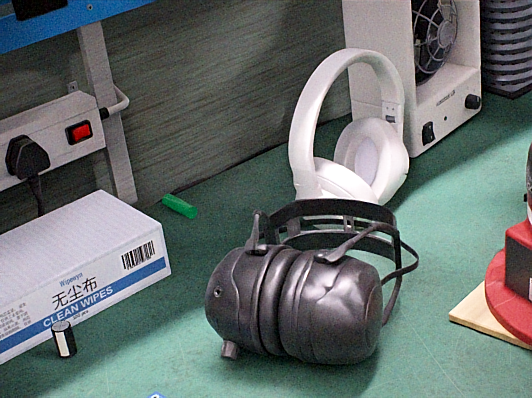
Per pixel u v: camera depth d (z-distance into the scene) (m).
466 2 1.175
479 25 1.187
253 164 1.201
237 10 1.221
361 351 0.798
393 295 0.895
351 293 0.788
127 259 0.966
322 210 0.948
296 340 0.802
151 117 1.191
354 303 0.786
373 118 1.058
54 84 1.096
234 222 1.085
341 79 1.369
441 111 1.168
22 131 0.995
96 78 1.069
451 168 1.132
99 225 0.991
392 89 1.054
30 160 0.983
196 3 1.180
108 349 0.911
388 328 0.888
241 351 0.884
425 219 1.042
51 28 1.011
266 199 1.121
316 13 1.303
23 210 1.121
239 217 1.093
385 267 0.973
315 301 0.791
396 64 1.106
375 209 0.921
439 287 0.933
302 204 0.946
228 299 0.822
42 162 0.993
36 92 1.085
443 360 0.840
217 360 0.877
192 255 1.036
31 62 1.070
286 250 0.838
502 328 0.854
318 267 0.806
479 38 1.194
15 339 0.911
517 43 1.275
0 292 0.905
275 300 0.807
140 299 0.976
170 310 0.953
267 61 1.276
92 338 0.929
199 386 0.849
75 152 1.041
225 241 1.052
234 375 0.856
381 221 0.922
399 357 0.851
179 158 1.236
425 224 1.033
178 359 0.885
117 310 0.964
